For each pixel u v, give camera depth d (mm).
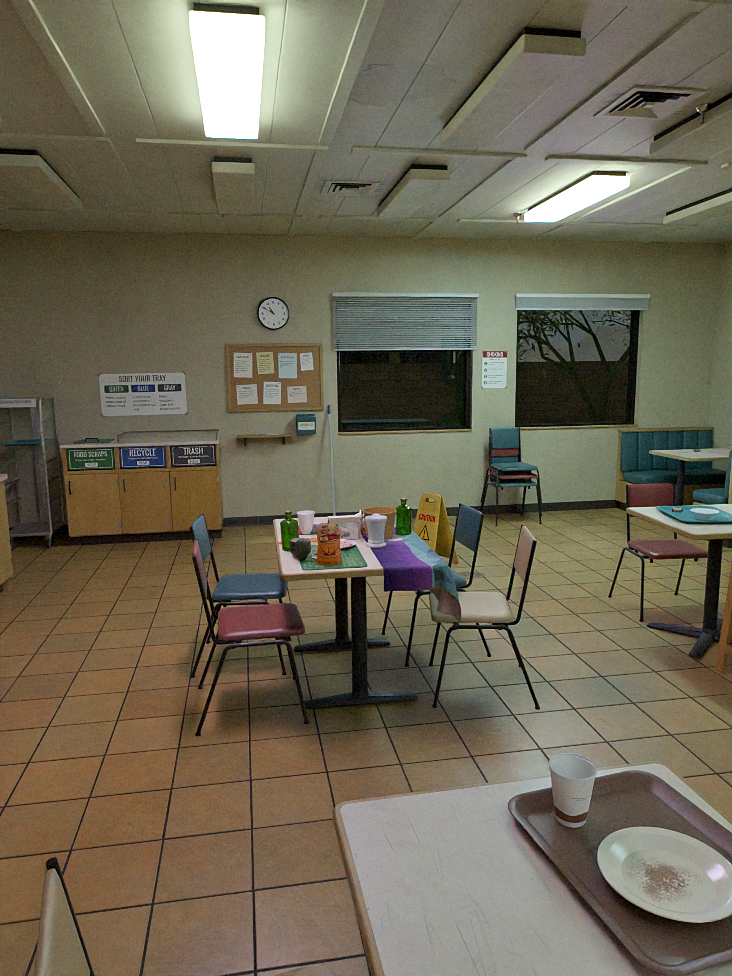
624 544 6524
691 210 5944
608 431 8064
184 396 7204
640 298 7825
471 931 1103
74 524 6645
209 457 6761
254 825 2545
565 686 3625
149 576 5691
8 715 3392
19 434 6996
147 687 3676
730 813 2578
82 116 3730
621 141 4322
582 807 1330
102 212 5953
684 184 5358
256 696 3558
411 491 7780
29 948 2011
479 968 1035
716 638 4181
